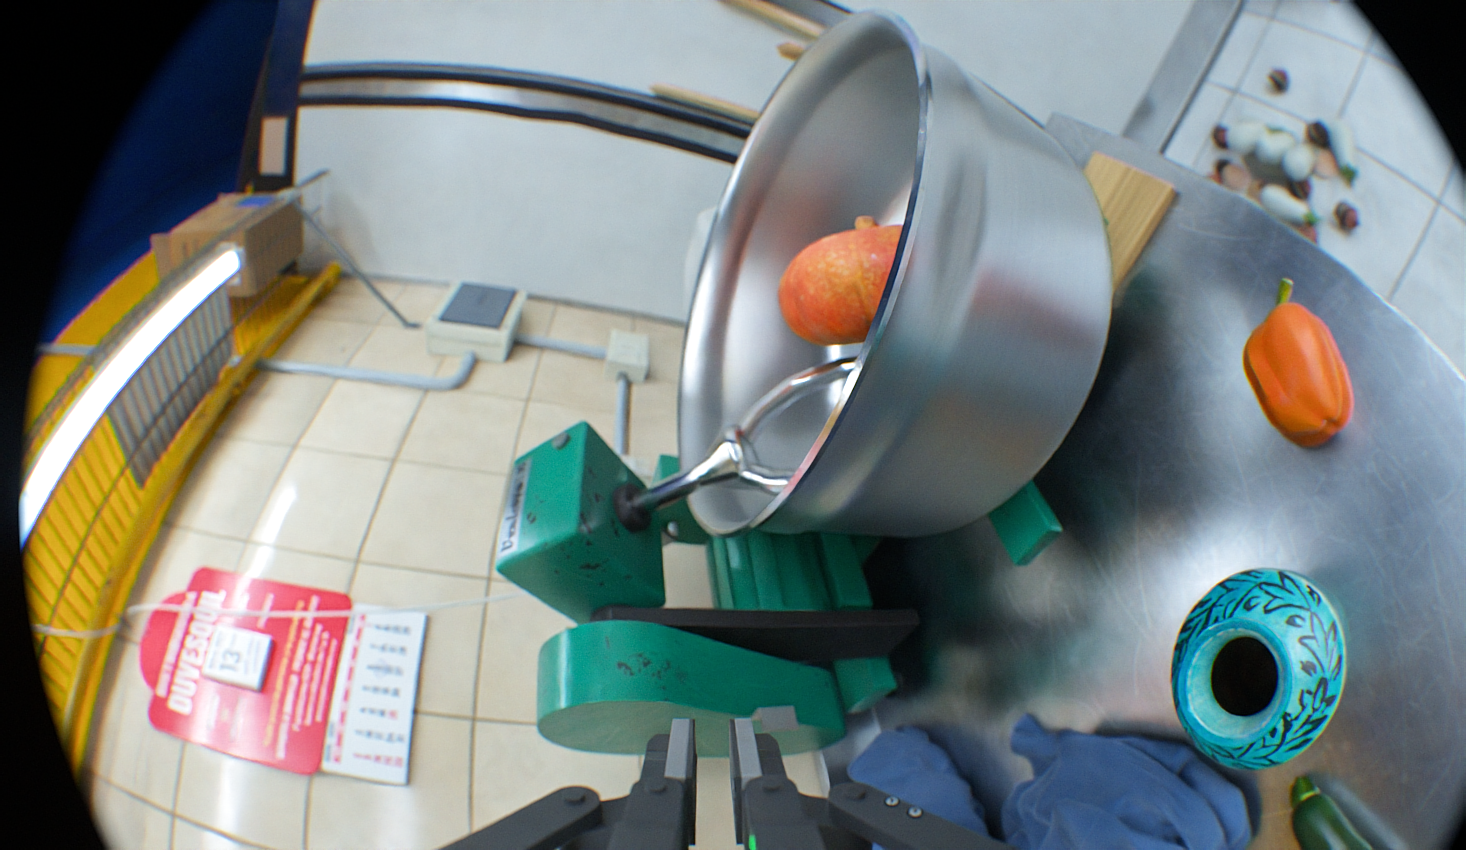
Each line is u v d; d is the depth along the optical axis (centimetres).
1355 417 19.1
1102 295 27.4
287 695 38.9
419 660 51.4
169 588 35.9
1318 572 21.3
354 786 37.9
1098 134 38.6
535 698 55.3
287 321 69.8
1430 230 34.7
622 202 100.3
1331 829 13.8
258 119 53.2
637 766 54.7
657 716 36.0
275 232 61.4
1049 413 29.5
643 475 81.2
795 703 44.4
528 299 111.4
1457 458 11.6
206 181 96.9
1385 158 40.0
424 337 89.1
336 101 60.6
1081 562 40.7
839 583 58.9
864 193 54.5
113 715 21.2
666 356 116.0
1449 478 12.2
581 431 42.8
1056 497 44.2
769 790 10.6
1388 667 15.0
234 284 53.1
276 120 55.8
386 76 61.9
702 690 37.3
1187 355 32.2
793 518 34.2
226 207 53.4
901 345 23.7
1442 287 35.5
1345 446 19.9
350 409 69.9
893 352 23.8
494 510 70.6
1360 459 18.8
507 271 105.0
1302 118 58.3
